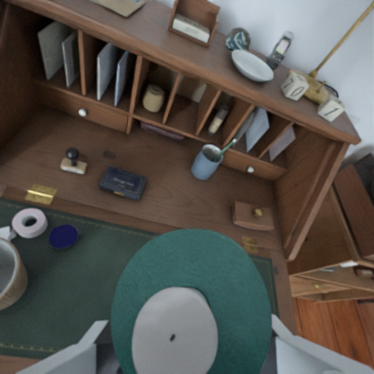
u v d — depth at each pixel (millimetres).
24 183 433
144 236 468
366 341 1427
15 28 390
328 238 785
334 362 54
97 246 421
